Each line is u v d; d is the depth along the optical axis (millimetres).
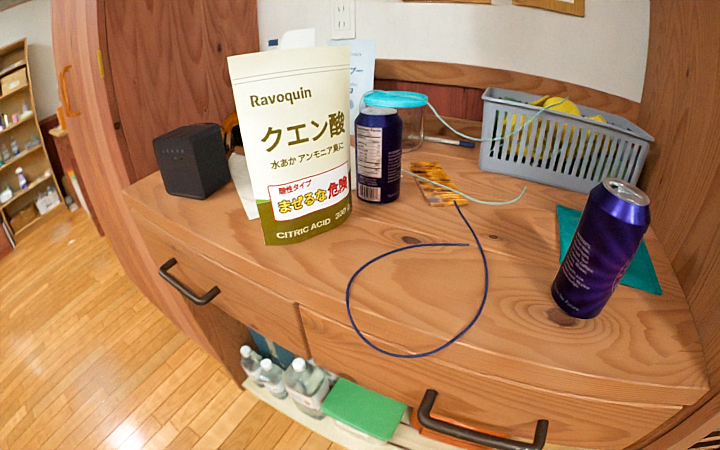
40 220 1765
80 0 359
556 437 214
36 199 1808
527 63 506
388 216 367
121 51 429
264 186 280
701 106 193
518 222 349
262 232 341
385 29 609
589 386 166
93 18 351
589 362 172
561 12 415
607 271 176
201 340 900
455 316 232
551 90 493
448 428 218
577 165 395
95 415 639
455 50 565
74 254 1479
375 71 656
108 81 428
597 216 176
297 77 255
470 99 598
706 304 154
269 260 298
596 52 417
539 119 418
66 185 2123
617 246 165
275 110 252
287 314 311
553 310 225
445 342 215
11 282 1097
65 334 920
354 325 236
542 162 424
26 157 1629
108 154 564
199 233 339
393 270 284
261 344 857
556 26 435
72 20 422
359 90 608
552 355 186
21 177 1498
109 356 898
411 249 311
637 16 325
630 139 327
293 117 263
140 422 688
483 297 245
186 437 691
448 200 390
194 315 655
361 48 573
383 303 248
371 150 346
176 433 694
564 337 198
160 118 577
